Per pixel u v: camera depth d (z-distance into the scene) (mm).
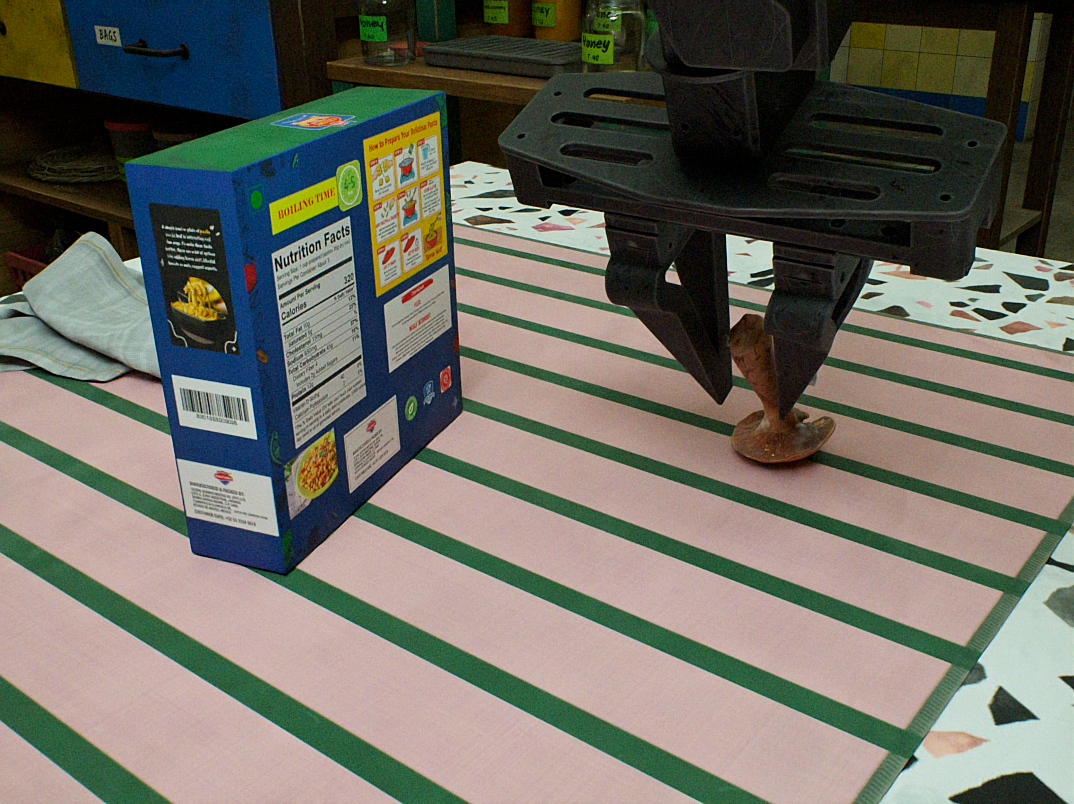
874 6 2224
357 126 363
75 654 328
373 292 388
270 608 347
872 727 294
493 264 647
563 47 1429
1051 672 314
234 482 354
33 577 365
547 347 533
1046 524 382
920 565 361
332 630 336
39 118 2439
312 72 1547
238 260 319
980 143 317
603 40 1237
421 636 333
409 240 406
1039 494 400
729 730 294
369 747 291
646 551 372
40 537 387
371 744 292
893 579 354
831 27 292
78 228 2572
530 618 340
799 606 342
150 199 322
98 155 2343
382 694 310
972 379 490
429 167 412
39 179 2269
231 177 309
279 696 310
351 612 344
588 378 499
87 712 305
